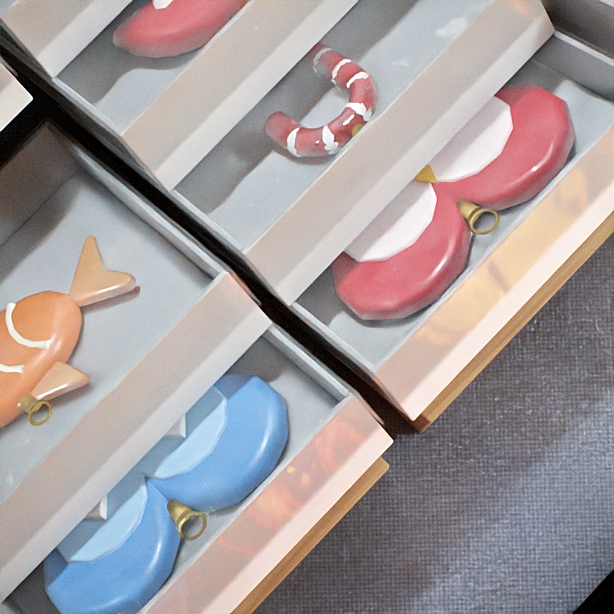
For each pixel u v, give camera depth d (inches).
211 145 20.69
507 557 22.75
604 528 22.79
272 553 19.80
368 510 22.86
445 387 21.01
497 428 23.00
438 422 23.02
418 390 19.96
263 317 20.25
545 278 20.39
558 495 22.86
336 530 22.82
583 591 22.67
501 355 23.15
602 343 23.16
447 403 20.98
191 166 20.66
